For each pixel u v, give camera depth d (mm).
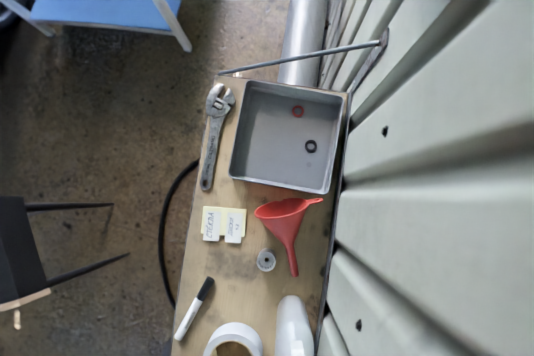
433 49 266
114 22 1394
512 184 141
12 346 1477
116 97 1598
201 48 1621
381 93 407
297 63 770
